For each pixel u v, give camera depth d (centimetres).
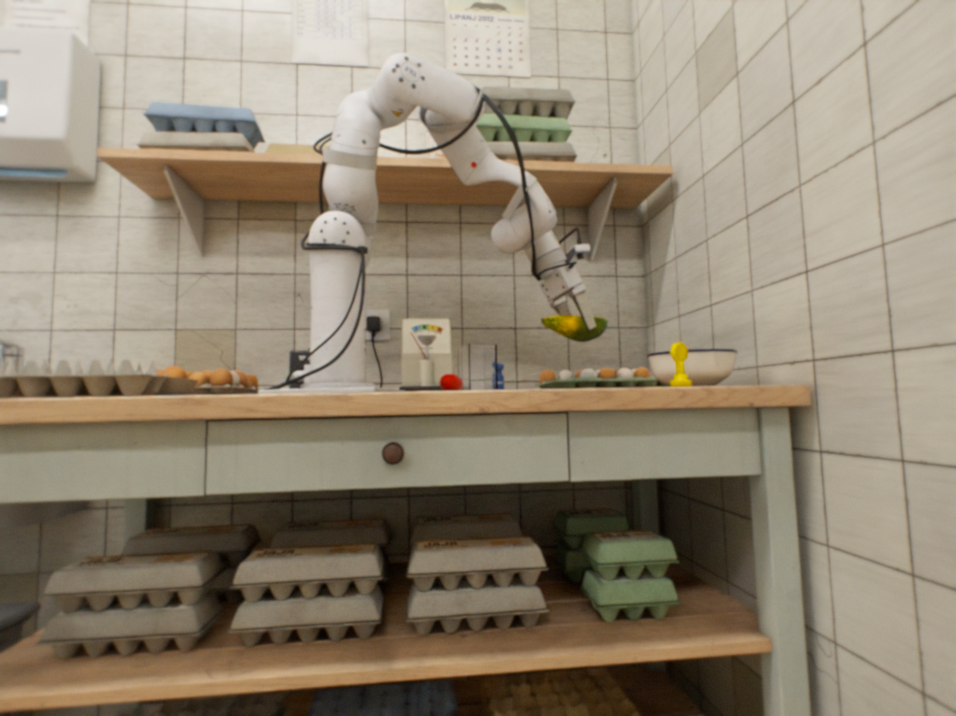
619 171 130.7
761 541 90.7
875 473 76.5
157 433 80.2
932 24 67.3
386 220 147.9
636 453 88.2
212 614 92.6
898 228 72.4
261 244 143.5
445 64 154.0
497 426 85.5
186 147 125.0
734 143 109.9
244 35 148.2
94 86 139.1
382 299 145.7
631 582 96.5
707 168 120.3
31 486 77.7
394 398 80.2
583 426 87.6
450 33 154.6
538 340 149.5
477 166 105.0
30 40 128.7
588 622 96.7
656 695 126.7
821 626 87.2
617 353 151.7
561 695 111.9
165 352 138.2
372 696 116.3
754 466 90.2
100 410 75.5
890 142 73.5
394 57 91.3
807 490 90.1
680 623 95.4
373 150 95.9
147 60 144.6
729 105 111.5
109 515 133.2
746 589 107.4
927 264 68.3
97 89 140.4
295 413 78.4
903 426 72.0
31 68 128.2
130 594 86.8
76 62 131.9
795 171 92.1
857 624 80.0
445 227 149.5
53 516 121.0
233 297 141.4
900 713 72.9
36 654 88.4
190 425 80.9
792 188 92.9
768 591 89.0
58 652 85.6
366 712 107.5
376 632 94.3
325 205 146.4
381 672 81.1
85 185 139.8
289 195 140.7
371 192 96.6
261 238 143.6
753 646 87.9
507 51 156.1
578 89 157.9
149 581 86.9
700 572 125.1
